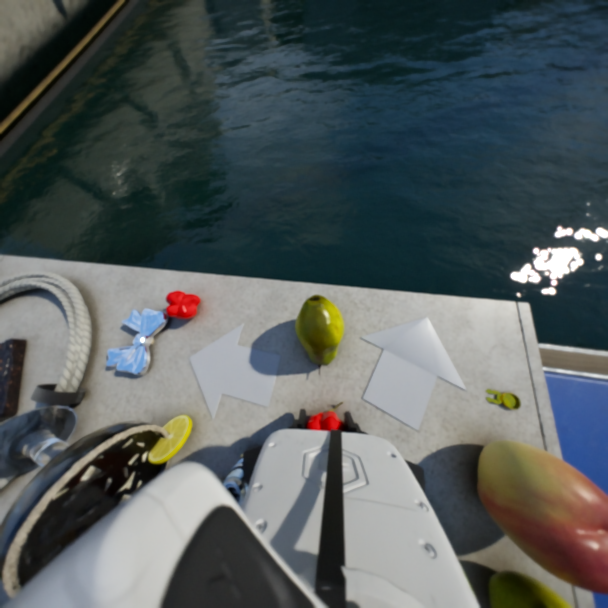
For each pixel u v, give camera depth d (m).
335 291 0.276
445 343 0.236
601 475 0.266
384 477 0.102
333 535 0.064
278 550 0.068
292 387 0.242
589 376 0.309
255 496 0.091
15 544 0.124
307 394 0.237
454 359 0.229
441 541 0.073
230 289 0.299
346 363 0.243
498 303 0.243
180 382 0.262
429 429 0.211
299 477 0.100
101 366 0.285
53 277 0.321
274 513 0.082
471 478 0.194
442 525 0.185
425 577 0.062
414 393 0.222
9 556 0.123
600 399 0.292
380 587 0.051
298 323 0.205
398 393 0.224
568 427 0.286
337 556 0.058
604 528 0.126
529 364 0.218
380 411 0.222
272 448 0.127
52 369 0.293
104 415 0.261
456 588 0.060
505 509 0.148
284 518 0.079
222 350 0.268
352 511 0.081
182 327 0.288
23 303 0.343
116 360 0.270
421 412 0.215
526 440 0.197
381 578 0.054
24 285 0.328
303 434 0.142
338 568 0.055
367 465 0.110
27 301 0.344
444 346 0.235
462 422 0.209
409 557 0.066
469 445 0.202
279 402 0.238
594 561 0.118
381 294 0.266
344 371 0.240
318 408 0.231
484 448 0.187
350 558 0.065
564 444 0.281
